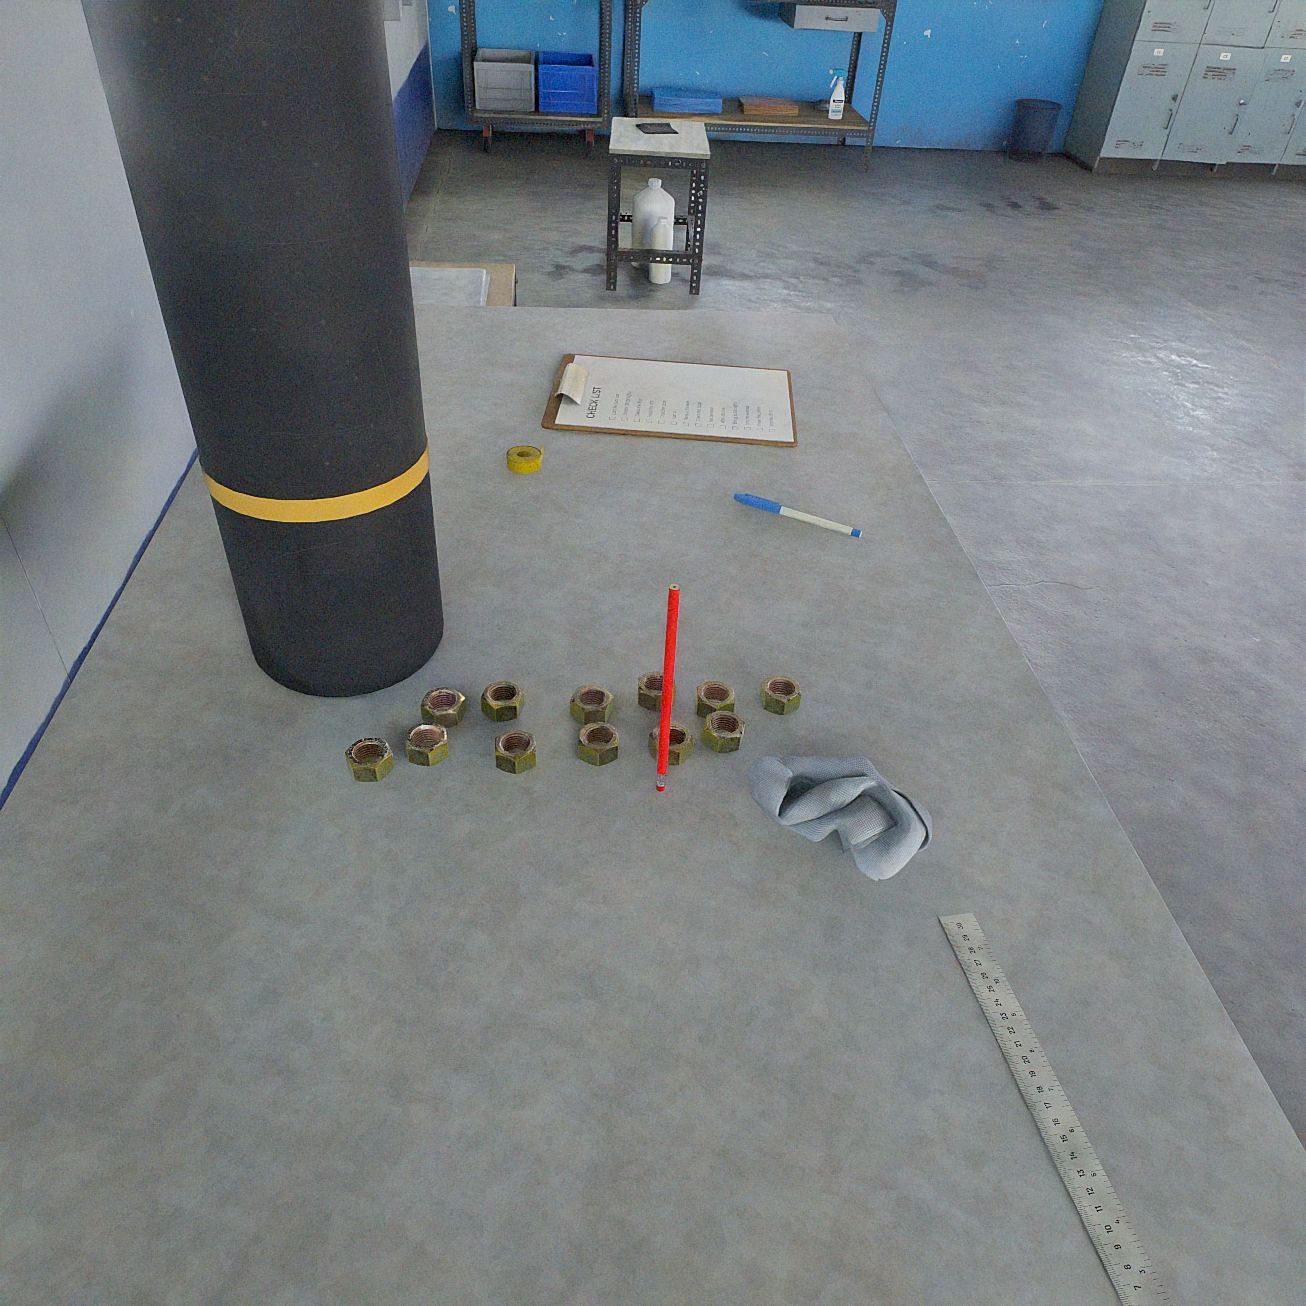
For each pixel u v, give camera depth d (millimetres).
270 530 738
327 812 754
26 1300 501
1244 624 2383
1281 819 1900
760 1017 642
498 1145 572
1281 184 5737
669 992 653
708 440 1243
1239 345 3771
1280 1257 548
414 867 719
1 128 1218
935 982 669
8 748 1220
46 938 659
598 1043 623
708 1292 520
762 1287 523
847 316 3788
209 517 1054
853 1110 599
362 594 786
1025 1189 569
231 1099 584
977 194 5224
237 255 611
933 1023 646
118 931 666
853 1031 638
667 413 1288
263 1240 528
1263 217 5174
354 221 629
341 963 656
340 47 575
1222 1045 644
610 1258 530
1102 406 3287
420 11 5073
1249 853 1830
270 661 835
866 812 742
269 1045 611
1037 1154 584
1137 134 5568
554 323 1510
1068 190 5384
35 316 1293
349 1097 589
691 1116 591
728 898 713
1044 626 2334
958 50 5651
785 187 5132
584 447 1216
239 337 644
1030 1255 542
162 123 569
